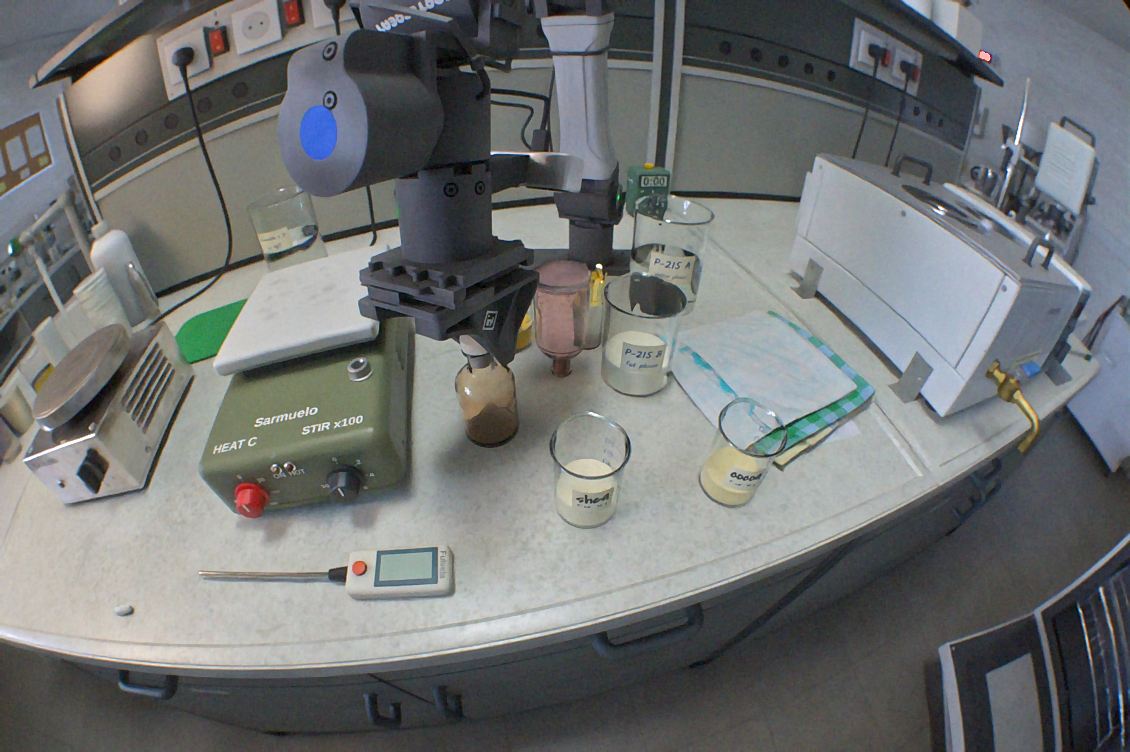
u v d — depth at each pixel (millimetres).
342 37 108
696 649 712
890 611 1012
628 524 318
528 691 621
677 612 427
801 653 981
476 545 309
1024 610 857
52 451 256
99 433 274
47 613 220
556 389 420
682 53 590
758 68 616
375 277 229
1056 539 998
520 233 684
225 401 313
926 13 475
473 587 287
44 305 1460
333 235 728
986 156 1882
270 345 312
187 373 445
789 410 367
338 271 394
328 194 150
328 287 372
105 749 638
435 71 150
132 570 275
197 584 276
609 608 271
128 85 352
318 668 244
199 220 605
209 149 520
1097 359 1135
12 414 374
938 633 920
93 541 290
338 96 122
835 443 361
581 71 344
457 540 312
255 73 457
